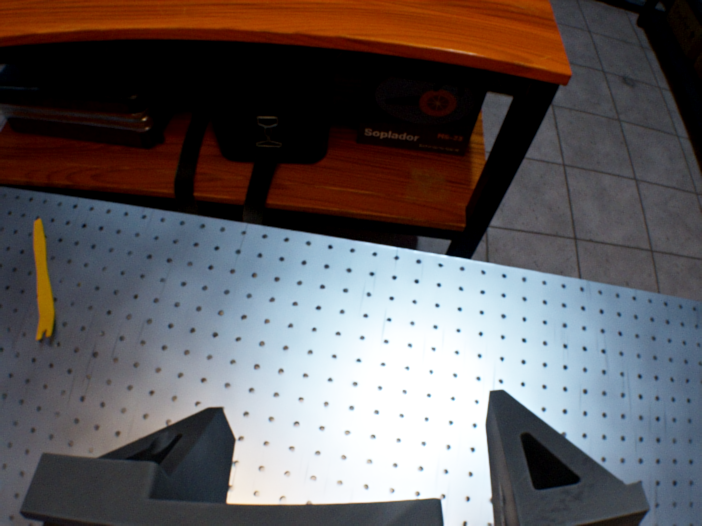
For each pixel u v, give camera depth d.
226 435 0.144
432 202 0.926
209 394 0.511
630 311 0.584
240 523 0.086
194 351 0.531
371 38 0.581
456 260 0.602
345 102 1.030
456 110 0.877
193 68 1.013
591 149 1.765
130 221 0.599
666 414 0.523
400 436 0.503
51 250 0.574
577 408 0.525
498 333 0.562
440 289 0.583
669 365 0.553
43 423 0.477
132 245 0.584
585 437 0.512
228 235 0.598
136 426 0.488
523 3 0.650
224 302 0.559
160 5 0.601
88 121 0.883
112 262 0.572
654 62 2.098
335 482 0.478
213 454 0.131
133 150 0.945
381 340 0.550
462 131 0.921
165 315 0.547
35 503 0.089
